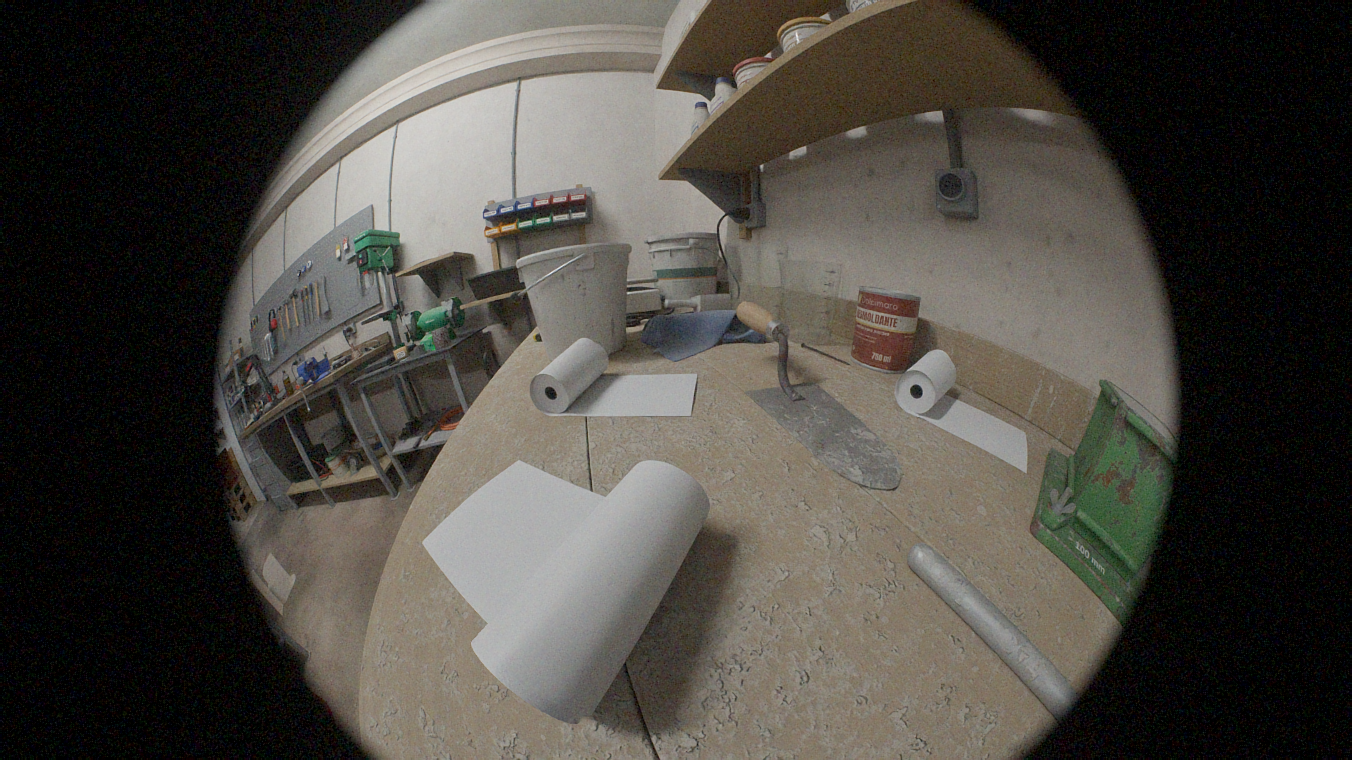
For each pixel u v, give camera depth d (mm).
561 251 333
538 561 128
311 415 904
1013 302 219
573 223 1472
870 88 187
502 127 972
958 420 231
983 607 63
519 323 1634
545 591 68
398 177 762
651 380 352
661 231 1679
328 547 539
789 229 642
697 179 682
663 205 1532
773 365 388
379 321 1126
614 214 1569
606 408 290
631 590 80
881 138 306
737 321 521
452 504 158
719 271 1070
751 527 152
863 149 354
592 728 55
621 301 448
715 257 877
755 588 118
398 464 1093
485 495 167
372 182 640
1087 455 70
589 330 417
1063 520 68
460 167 987
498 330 1590
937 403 268
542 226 1357
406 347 1014
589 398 314
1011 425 207
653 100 1237
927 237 323
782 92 256
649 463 136
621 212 1579
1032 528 92
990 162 156
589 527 98
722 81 424
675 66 447
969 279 279
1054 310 156
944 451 191
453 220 1143
